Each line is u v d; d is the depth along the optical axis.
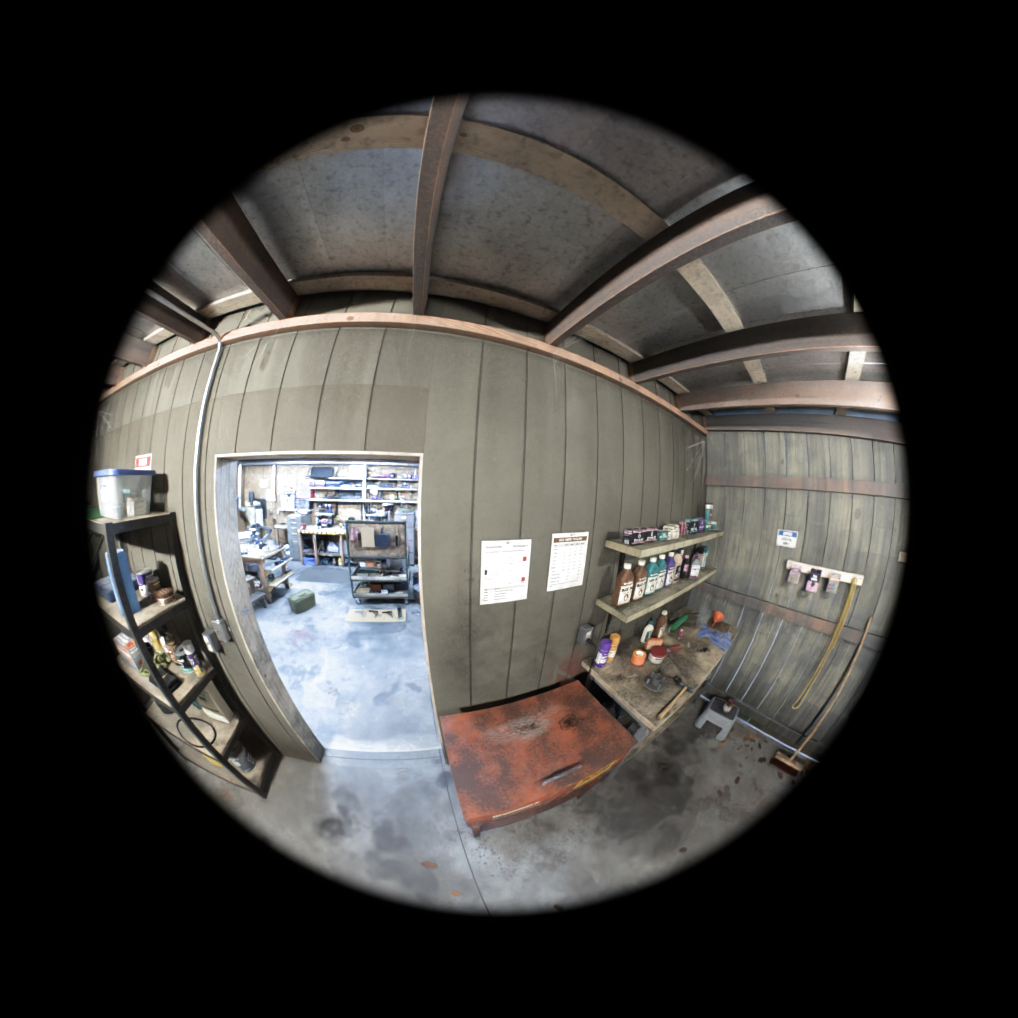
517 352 0.832
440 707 0.841
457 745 0.580
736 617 1.092
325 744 0.736
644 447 1.139
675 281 0.385
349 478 4.580
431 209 0.207
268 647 1.409
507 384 0.831
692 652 0.963
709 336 0.567
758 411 0.942
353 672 1.596
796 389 0.418
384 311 0.629
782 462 0.822
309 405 0.586
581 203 0.222
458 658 0.853
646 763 0.709
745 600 1.034
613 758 0.463
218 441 0.435
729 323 0.413
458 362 0.757
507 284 0.622
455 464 0.792
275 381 0.514
